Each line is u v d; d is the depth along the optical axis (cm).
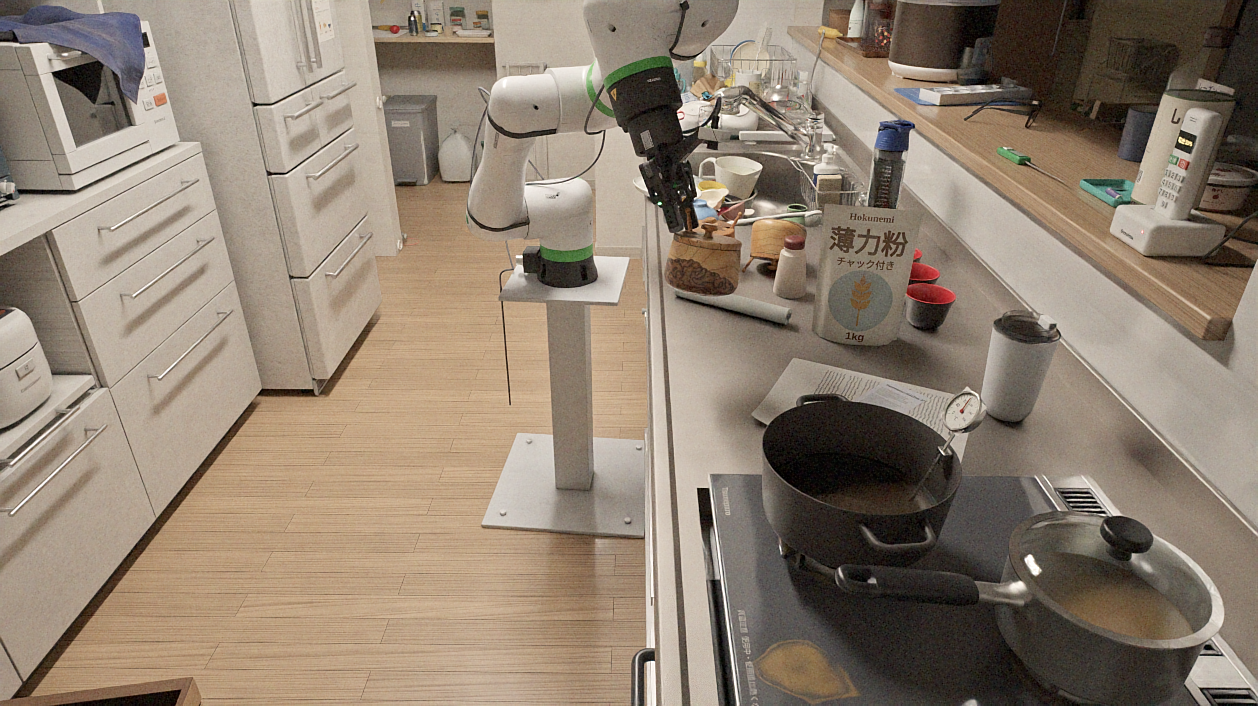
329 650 181.8
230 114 231.3
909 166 195.6
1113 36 609.0
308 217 255.5
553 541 214.2
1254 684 72.2
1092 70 636.8
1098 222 117.7
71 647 182.1
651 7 110.7
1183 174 102.9
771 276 158.0
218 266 242.1
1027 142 160.9
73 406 183.9
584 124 154.8
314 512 224.2
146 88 211.8
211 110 230.8
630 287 363.8
